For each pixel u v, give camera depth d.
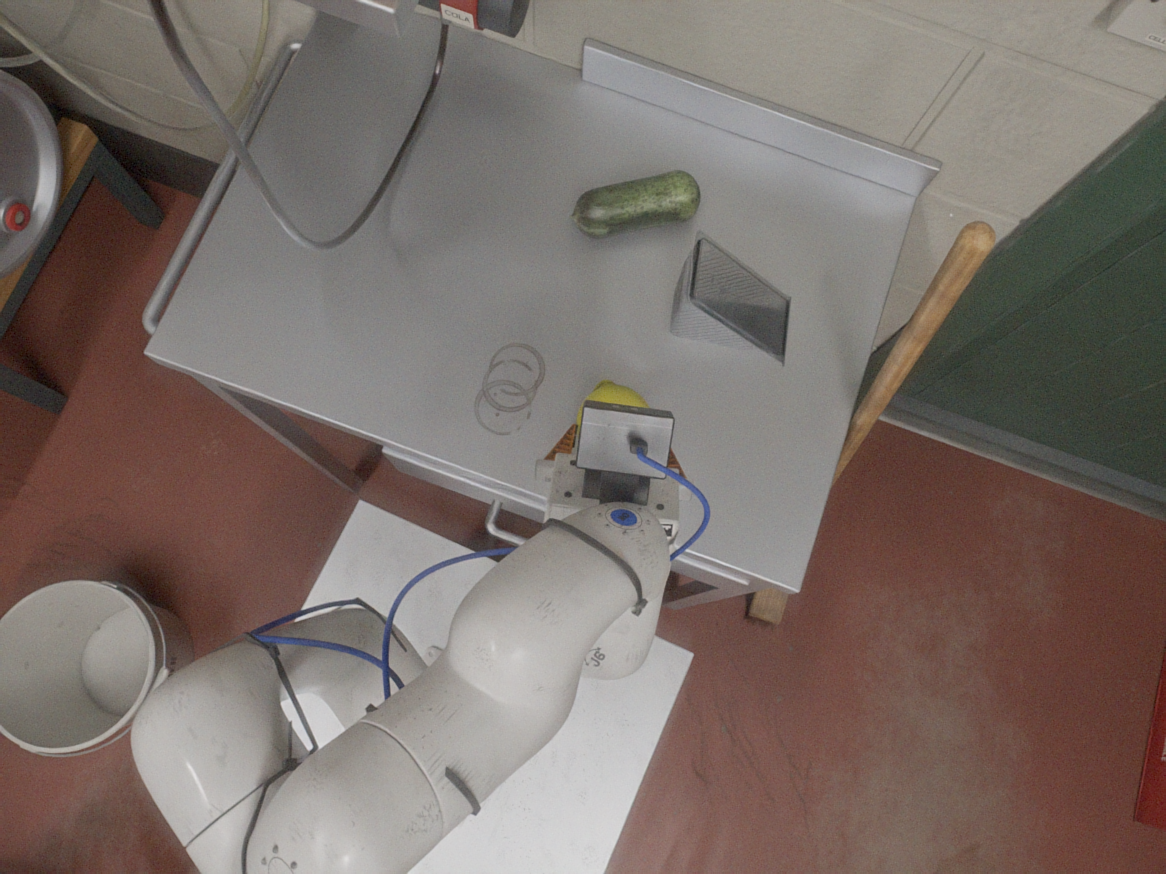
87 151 1.597
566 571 0.511
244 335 0.928
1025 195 0.966
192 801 0.474
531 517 1.033
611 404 0.630
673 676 0.962
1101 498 1.885
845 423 0.945
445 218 0.972
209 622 1.721
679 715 1.732
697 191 0.950
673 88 0.979
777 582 0.902
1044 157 0.901
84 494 1.763
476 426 0.920
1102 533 1.868
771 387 0.949
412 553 0.976
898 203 1.009
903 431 1.894
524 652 0.476
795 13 0.835
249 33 1.210
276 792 0.483
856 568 1.820
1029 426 1.831
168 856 1.623
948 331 1.275
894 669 1.777
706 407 0.940
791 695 1.754
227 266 0.945
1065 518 1.871
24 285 1.569
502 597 0.489
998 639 1.803
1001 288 1.121
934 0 0.768
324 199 0.969
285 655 0.565
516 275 0.962
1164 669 1.798
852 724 1.748
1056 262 1.030
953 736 1.754
